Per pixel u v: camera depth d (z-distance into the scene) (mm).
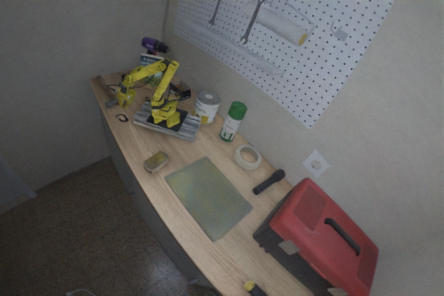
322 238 374
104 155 1360
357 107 418
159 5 792
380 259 456
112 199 1251
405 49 245
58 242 877
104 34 717
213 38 568
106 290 820
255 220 560
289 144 652
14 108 554
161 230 748
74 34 595
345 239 371
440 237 237
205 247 462
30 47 453
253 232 530
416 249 315
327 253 349
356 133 447
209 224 508
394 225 402
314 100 497
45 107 722
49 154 923
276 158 724
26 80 536
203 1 626
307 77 484
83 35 636
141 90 835
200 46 760
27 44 430
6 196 786
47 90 674
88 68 791
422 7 146
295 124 602
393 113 338
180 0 715
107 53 813
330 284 346
